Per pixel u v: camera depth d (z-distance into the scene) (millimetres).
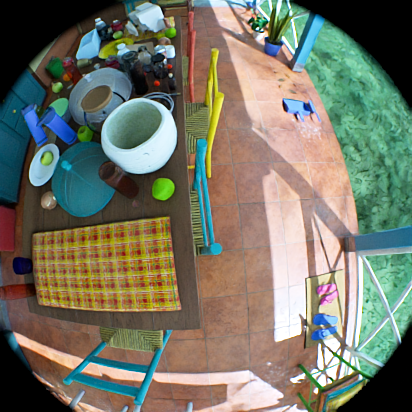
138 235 740
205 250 769
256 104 1703
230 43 1895
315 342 1326
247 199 1548
